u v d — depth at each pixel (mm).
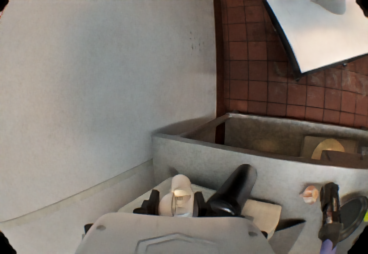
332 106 928
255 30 1149
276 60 1119
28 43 297
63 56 407
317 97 992
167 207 143
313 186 352
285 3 368
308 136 919
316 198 362
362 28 208
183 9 844
